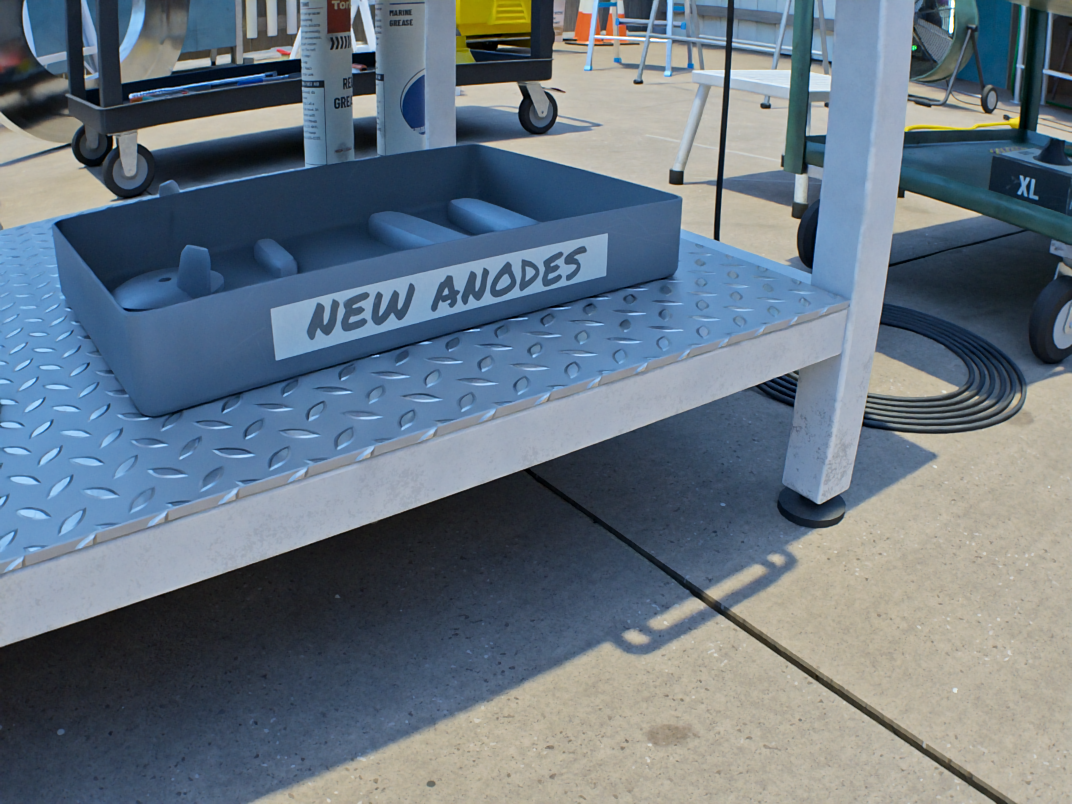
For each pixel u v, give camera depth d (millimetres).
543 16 2221
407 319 523
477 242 535
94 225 623
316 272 474
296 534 420
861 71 567
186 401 451
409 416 454
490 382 492
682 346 542
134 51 2674
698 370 555
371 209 779
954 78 3740
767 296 629
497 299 561
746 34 6503
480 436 468
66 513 363
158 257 669
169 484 389
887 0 534
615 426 528
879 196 604
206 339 446
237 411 456
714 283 651
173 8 2758
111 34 1599
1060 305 999
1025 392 955
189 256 575
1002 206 1027
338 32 842
